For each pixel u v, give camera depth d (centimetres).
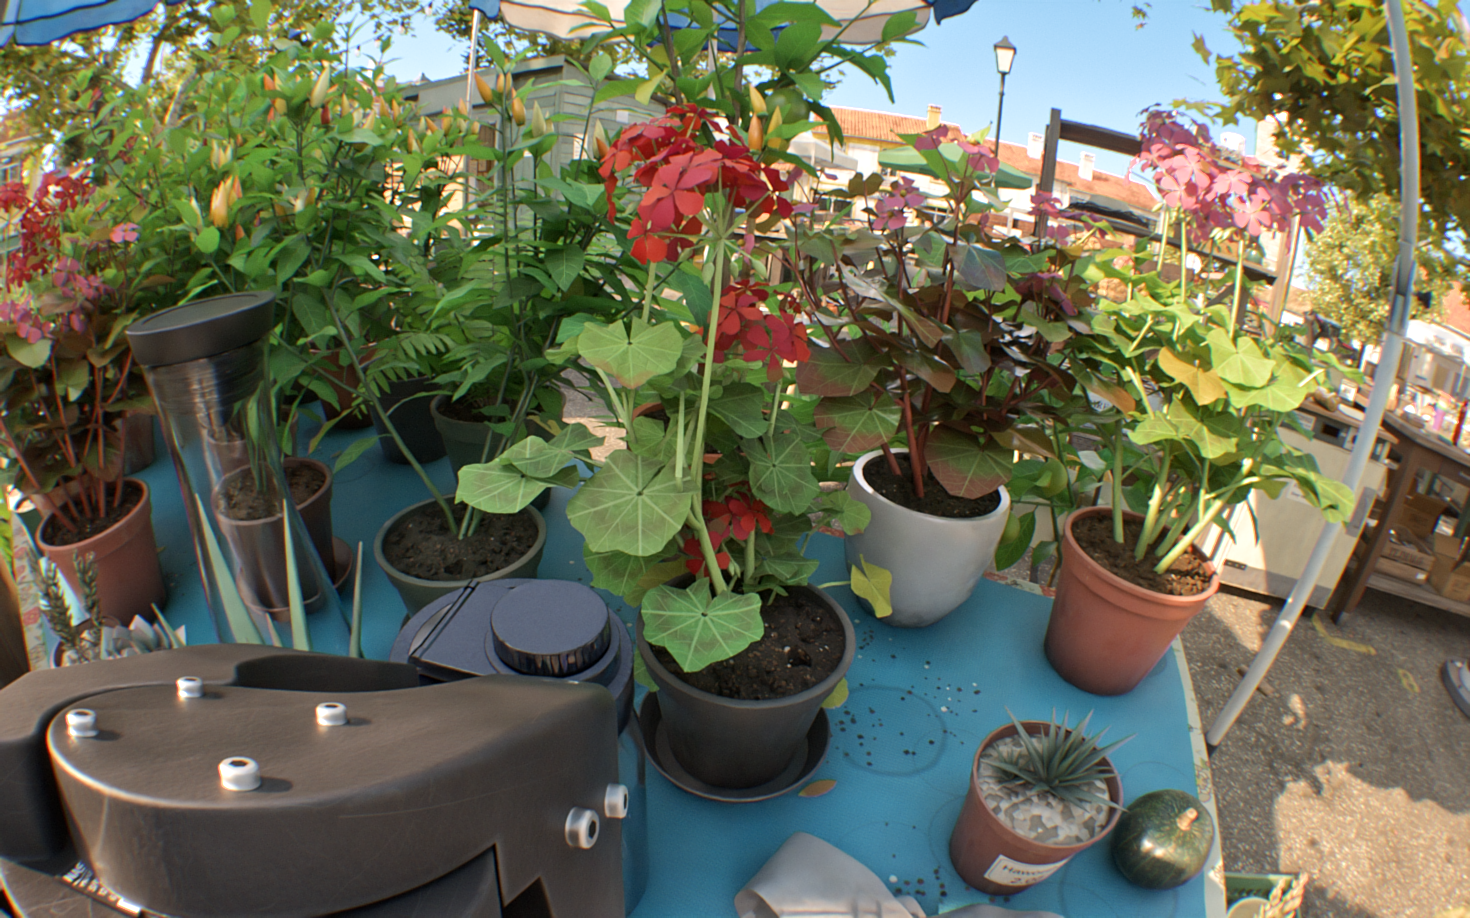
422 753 5.3
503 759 6.1
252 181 31.5
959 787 35.1
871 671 45.7
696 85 38.9
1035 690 43.6
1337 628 154.8
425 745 5.6
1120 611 38.4
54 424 26.6
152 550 36.9
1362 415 148.4
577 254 36.1
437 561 36.9
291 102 28.0
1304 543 155.4
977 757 28.3
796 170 47.4
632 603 41.0
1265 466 27.8
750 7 44.3
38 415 26.8
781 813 33.2
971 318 42.7
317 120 40.3
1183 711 39.9
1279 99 183.8
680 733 32.6
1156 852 24.5
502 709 7.4
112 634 21.4
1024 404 44.4
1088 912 25.0
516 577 37.4
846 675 45.1
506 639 18.0
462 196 292.9
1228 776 105.4
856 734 39.5
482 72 615.4
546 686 9.7
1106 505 87.8
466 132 54.7
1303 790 94.2
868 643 48.6
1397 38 27.4
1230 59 193.0
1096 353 38.4
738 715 28.8
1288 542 158.7
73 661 23.1
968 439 44.8
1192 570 40.2
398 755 5.2
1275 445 50.0
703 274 22.6
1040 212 41.7
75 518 30.7
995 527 44.3
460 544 38.6
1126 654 39.4
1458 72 61.4
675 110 25.5
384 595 47.6
